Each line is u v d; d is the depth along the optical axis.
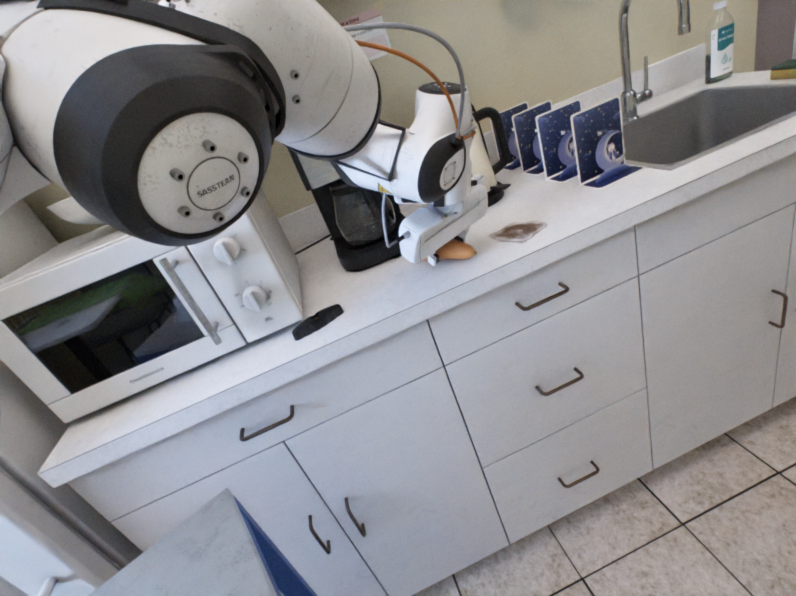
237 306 0.735
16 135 0.212
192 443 0.731
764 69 1.442
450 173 0.568
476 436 0.910
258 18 0.254
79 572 0.711
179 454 0.733
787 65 1.070
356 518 0.911
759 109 1.112
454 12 1.120
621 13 1.092
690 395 1.055
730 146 0.842
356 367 0.760
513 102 1.256
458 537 1.030
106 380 0.725
